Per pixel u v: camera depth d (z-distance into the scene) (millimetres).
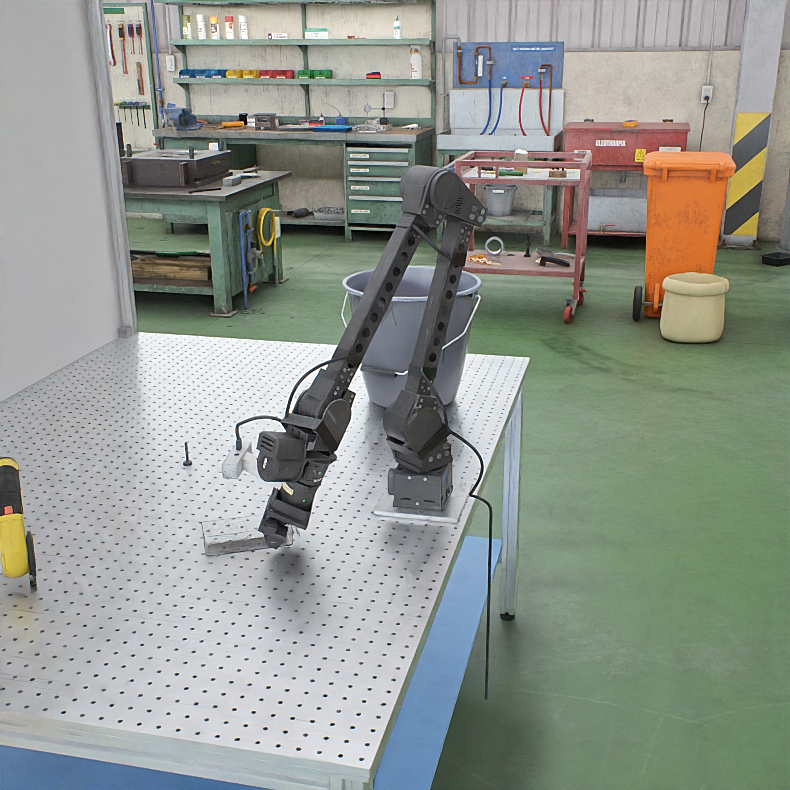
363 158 7734
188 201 5690
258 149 8616
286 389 2336
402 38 7769
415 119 8175
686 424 4180
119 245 2697
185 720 1203
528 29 7923
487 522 3344
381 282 1531
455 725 2360
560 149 8012
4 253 2237
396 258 1537
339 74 8208
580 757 2255
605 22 7771
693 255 5544
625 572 3028
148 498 1785
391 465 1915
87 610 1436
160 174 5863
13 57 2221
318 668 1300
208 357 2575
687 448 3936
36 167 2331
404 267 1571
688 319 5209
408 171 1582
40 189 2352
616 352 5141
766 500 3493
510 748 2283
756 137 7345
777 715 2393
